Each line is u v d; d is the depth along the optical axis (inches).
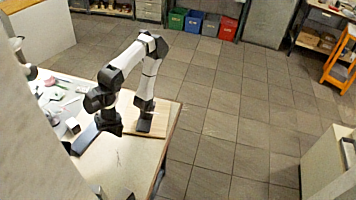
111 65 27.93
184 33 127.57
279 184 67.55
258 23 115.15
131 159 36.96
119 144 38.74
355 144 49.63
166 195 63.23
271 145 78.17
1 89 3.69
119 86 28.05
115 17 137.32
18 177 4.61
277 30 114.54
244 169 70.88
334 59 94.43
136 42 29.92
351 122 89.77
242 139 79.20
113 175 34.63
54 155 6.08
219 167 70.91
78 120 41.44
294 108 92.52
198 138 78.14
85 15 138.54
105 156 36.83
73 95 45.72
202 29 124.50
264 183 67.66
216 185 66.53
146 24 132.28
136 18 132.96
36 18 86.06
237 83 100.26
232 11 131.51
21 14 78.98
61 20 97.68
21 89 4.26
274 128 83.80
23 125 4.55
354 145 49.92
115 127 31.72
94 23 130.59
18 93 4.19
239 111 88.58
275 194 65.09
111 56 107.03
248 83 101.03
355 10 96.25
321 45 113.57
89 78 94.94
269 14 109.34
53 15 92.49
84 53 107.71
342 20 94.98
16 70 3.98
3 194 4.12
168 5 133.94
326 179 51.85
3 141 3.98
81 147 36.54
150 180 34.70
